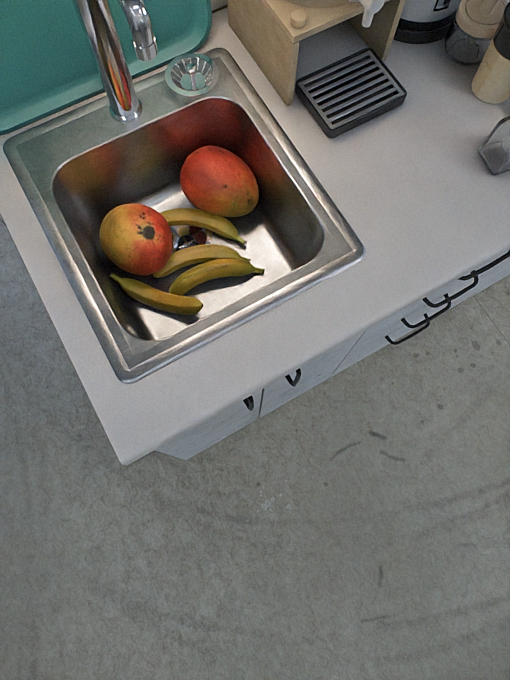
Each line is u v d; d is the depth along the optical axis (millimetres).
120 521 1456
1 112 756
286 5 685
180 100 792
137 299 856
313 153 769
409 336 1279
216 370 669
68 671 1345
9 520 1453
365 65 814
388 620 1389
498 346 1623
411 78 813
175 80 791
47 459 1504
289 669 1352
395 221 737
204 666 1352
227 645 1367
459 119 791
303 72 814
